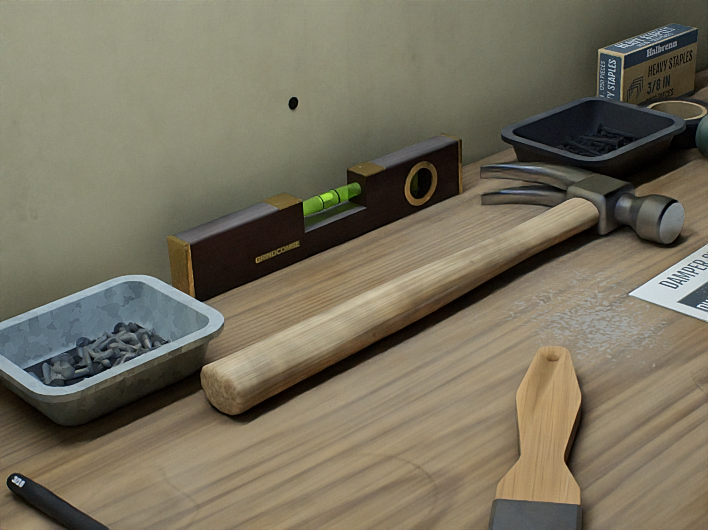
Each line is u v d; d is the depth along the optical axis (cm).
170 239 77.3
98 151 75.4
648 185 91.5
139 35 75.0
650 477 60.9
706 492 59.7
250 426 66.2
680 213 82.5
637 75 101.9
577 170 87.2
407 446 64.0
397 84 90.0
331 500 60.4
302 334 69.3
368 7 86.1
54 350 72.3
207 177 81.3
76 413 65.7
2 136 71.0
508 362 70.8
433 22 90.6
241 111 81.6
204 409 67.8
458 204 89.9
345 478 61.9
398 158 87.1
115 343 72.3
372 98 88.8
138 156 77.4
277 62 82.4
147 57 75.8
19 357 71.1
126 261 79.1
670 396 67.1
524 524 56.1
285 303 78.0
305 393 68.8
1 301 74.0
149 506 60.6
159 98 77.2
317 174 87.5
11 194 72.5
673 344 71.7
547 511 56.9
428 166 88.3
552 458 60.6
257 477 62.3
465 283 76.0
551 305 76.3
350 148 88.8
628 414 65.7
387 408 67.2
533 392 65.7
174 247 77.2
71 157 74.3
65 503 59.5
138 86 76.0
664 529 57.5
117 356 70.2
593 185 84.7
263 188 84.7
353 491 60.9
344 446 64.3
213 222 79.0
